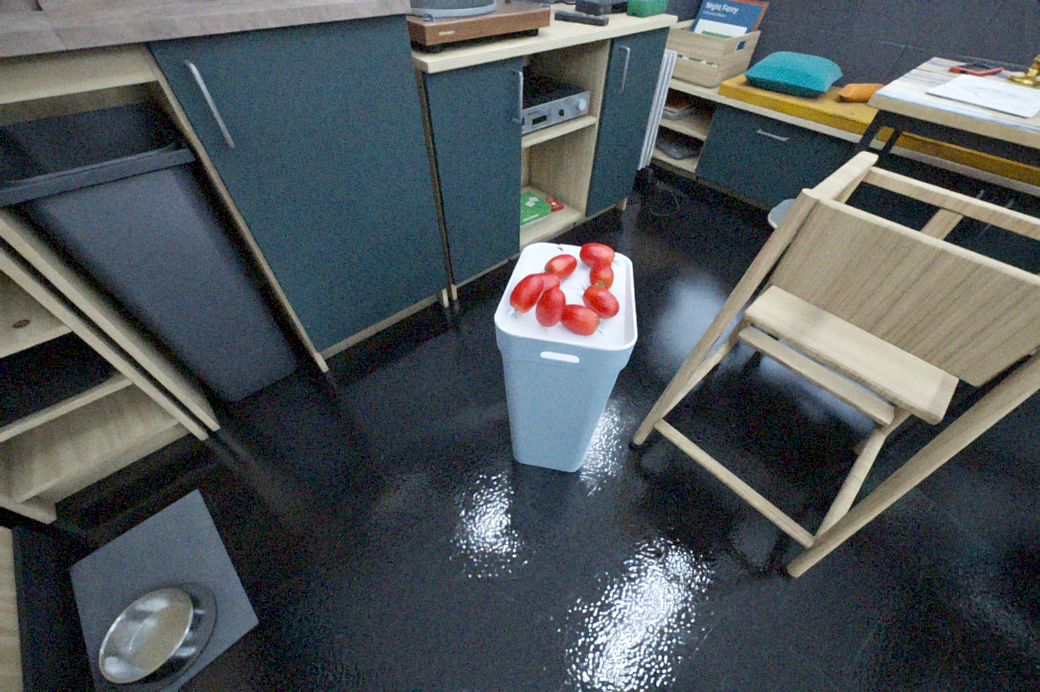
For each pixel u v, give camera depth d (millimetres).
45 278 769
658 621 867
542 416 875
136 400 1063
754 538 989
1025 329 496
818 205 593
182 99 708
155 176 784
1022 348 507
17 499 888
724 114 1948
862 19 1752
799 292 674
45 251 743
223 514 988
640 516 1016
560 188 1844
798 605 896
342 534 966
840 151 1692
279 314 1462
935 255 524
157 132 963
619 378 1312
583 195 1761
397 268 1236
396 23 867
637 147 1781
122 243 809
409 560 932
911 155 1525
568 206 1858
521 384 791
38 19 600
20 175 806
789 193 1908
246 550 936
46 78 608
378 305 1266
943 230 740
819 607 894
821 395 1291
